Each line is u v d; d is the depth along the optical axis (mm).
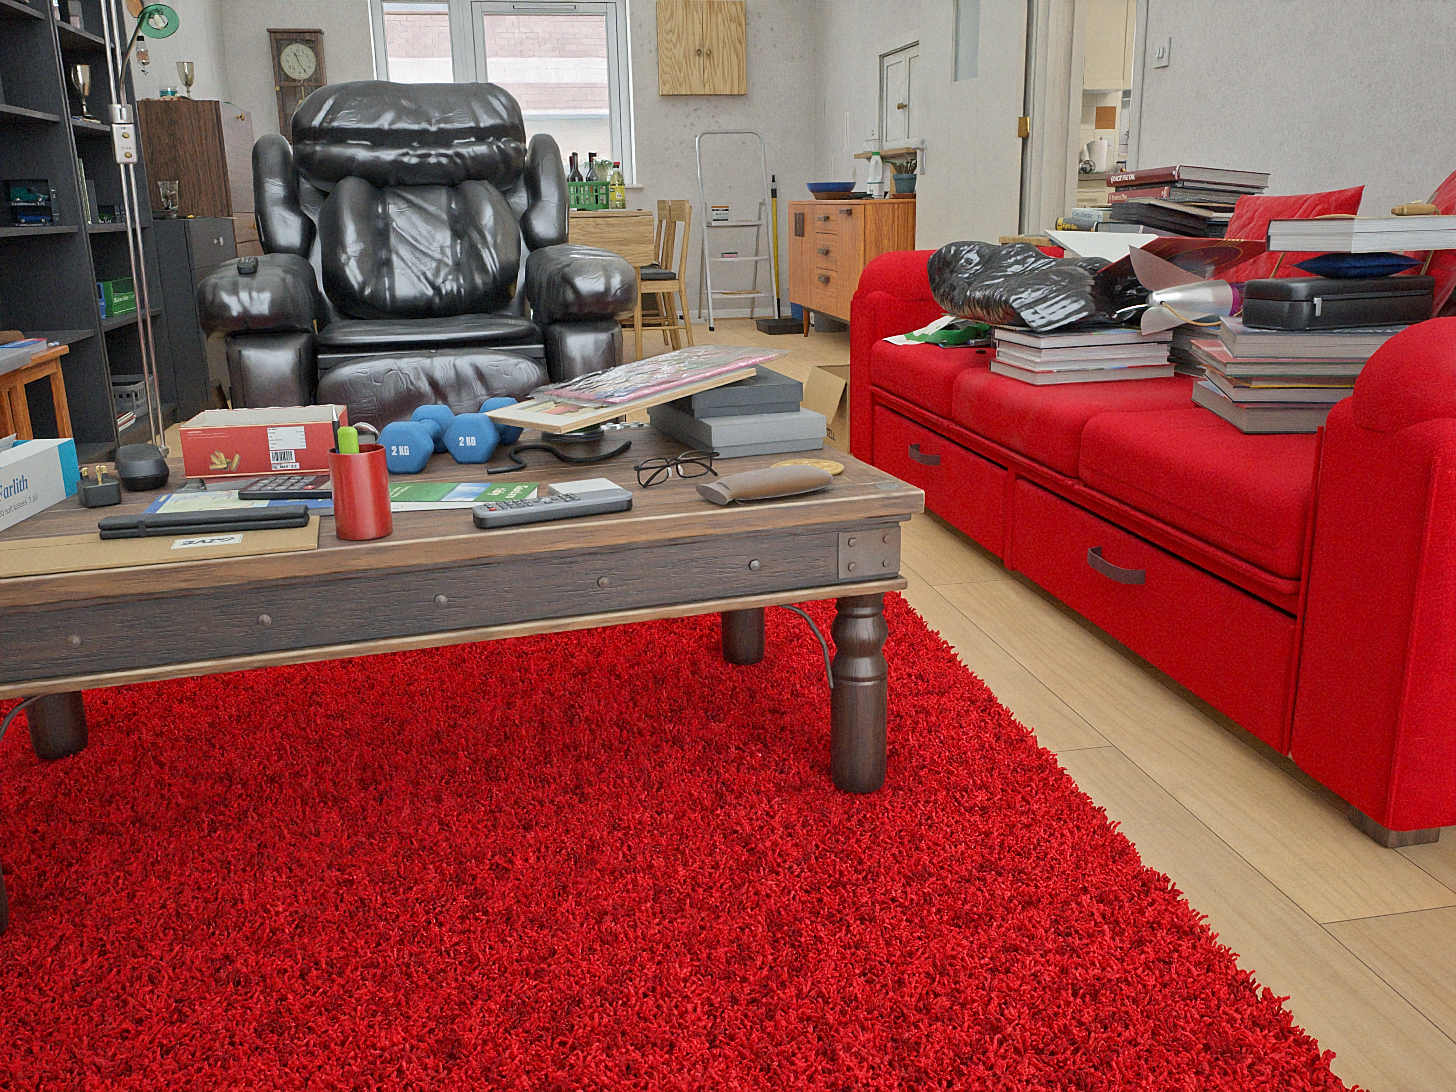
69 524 1463
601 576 1463
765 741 1794
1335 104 3160
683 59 7831
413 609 1404
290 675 2090
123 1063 1140
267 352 3028
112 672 1315
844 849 1493
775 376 1884
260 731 1861
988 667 2137
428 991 1236
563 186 3892
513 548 1397
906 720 1848
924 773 1700
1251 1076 1107
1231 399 1931
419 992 1230
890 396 3138
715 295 7691
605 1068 1137
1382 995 1250
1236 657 1730
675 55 7816
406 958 1292
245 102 7517
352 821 1586
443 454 1830
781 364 6094
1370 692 1450
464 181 3681
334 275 3532
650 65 7897
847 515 1516
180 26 6366
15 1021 1208
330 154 3554
